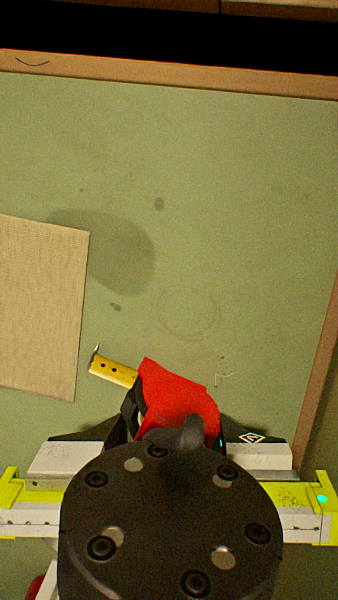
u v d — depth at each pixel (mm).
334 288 314
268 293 321
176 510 118
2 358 370
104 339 354
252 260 312
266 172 287
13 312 350
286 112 271
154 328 344
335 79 261
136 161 294
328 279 311
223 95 271
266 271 314
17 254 329
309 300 319
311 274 311
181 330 342
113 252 322
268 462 243
